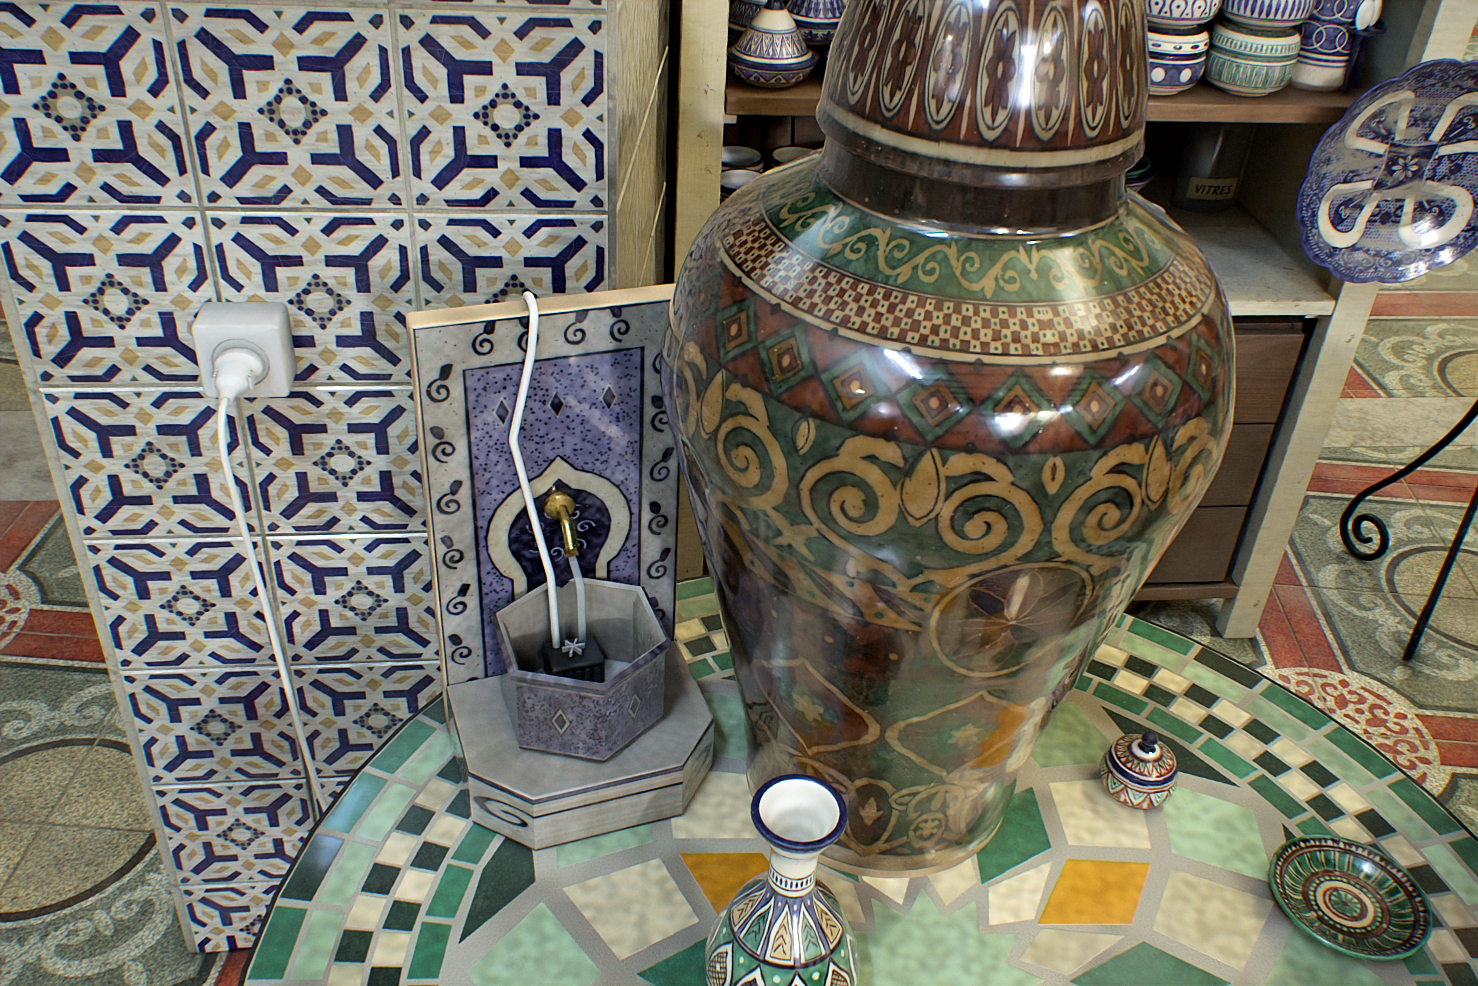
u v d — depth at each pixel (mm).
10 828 1591
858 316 632
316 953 815
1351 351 1730
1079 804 949
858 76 636
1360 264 1615
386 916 839
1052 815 939
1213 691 1055
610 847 894
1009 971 831
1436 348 2838
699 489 732
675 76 1545
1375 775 989
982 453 621
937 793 821
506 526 884
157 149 962
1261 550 1910
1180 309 659
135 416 1082
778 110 1465
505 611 896
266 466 1121
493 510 874
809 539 671
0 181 963
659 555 945
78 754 1692
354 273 1032
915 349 620
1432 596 1910
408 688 1280
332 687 1268
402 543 1182
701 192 1509
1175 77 1502
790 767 850
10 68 920
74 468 1103
